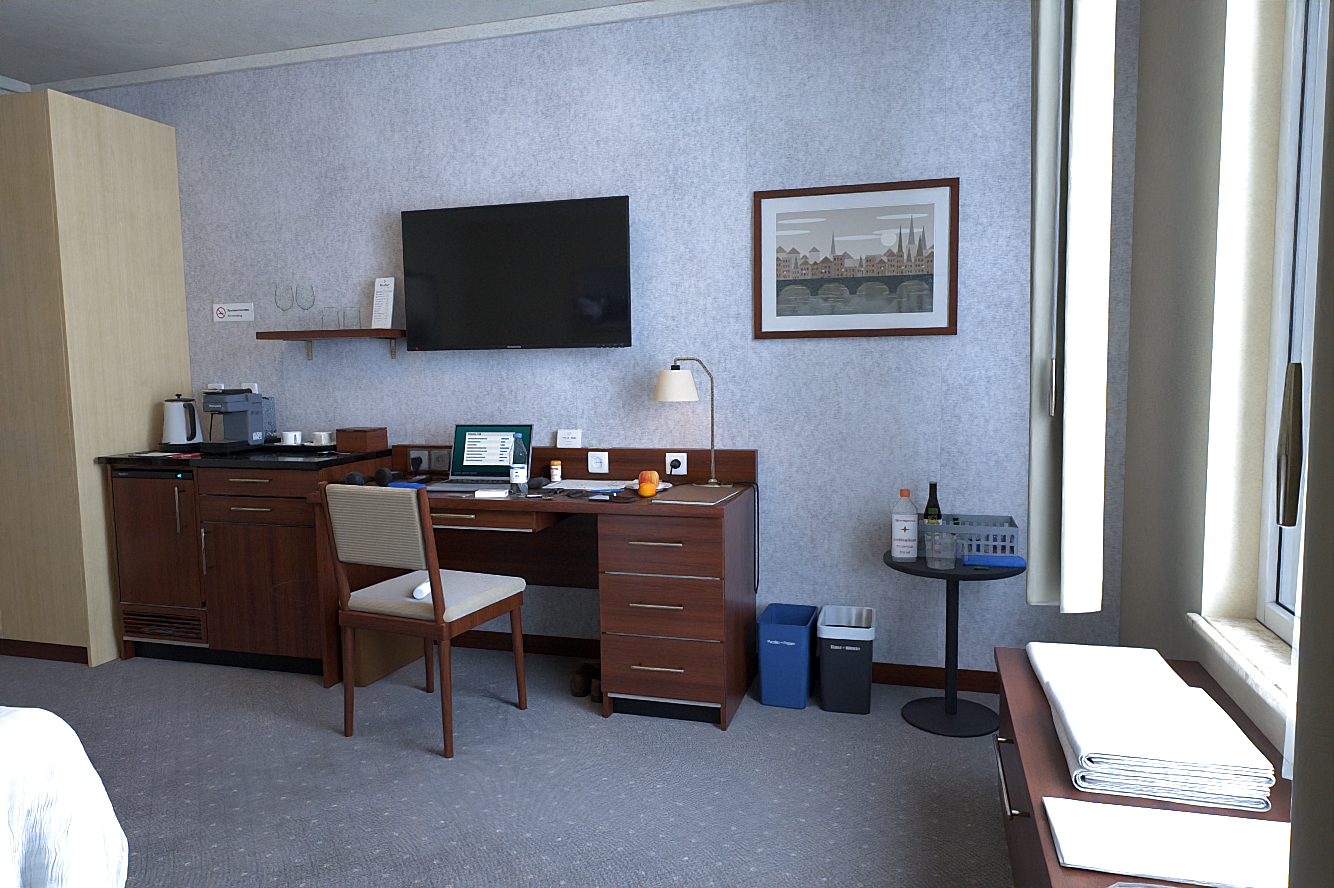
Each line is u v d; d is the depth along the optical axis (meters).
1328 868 0.581
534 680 3.357
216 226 3.925
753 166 3.232
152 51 3.702
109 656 3.650
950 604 2.899
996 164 3.001
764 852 2.163
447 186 3.588
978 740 2.776
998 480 3.094
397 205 3.660
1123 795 1.499
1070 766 1.550
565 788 2.503
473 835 2.260
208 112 3.881
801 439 3.276
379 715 3.044
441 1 3.235
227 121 3.857
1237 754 1.474
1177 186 2.389
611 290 3.307
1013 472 3.077
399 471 3.712
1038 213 2.046
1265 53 1.996
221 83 3.848
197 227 3.954
